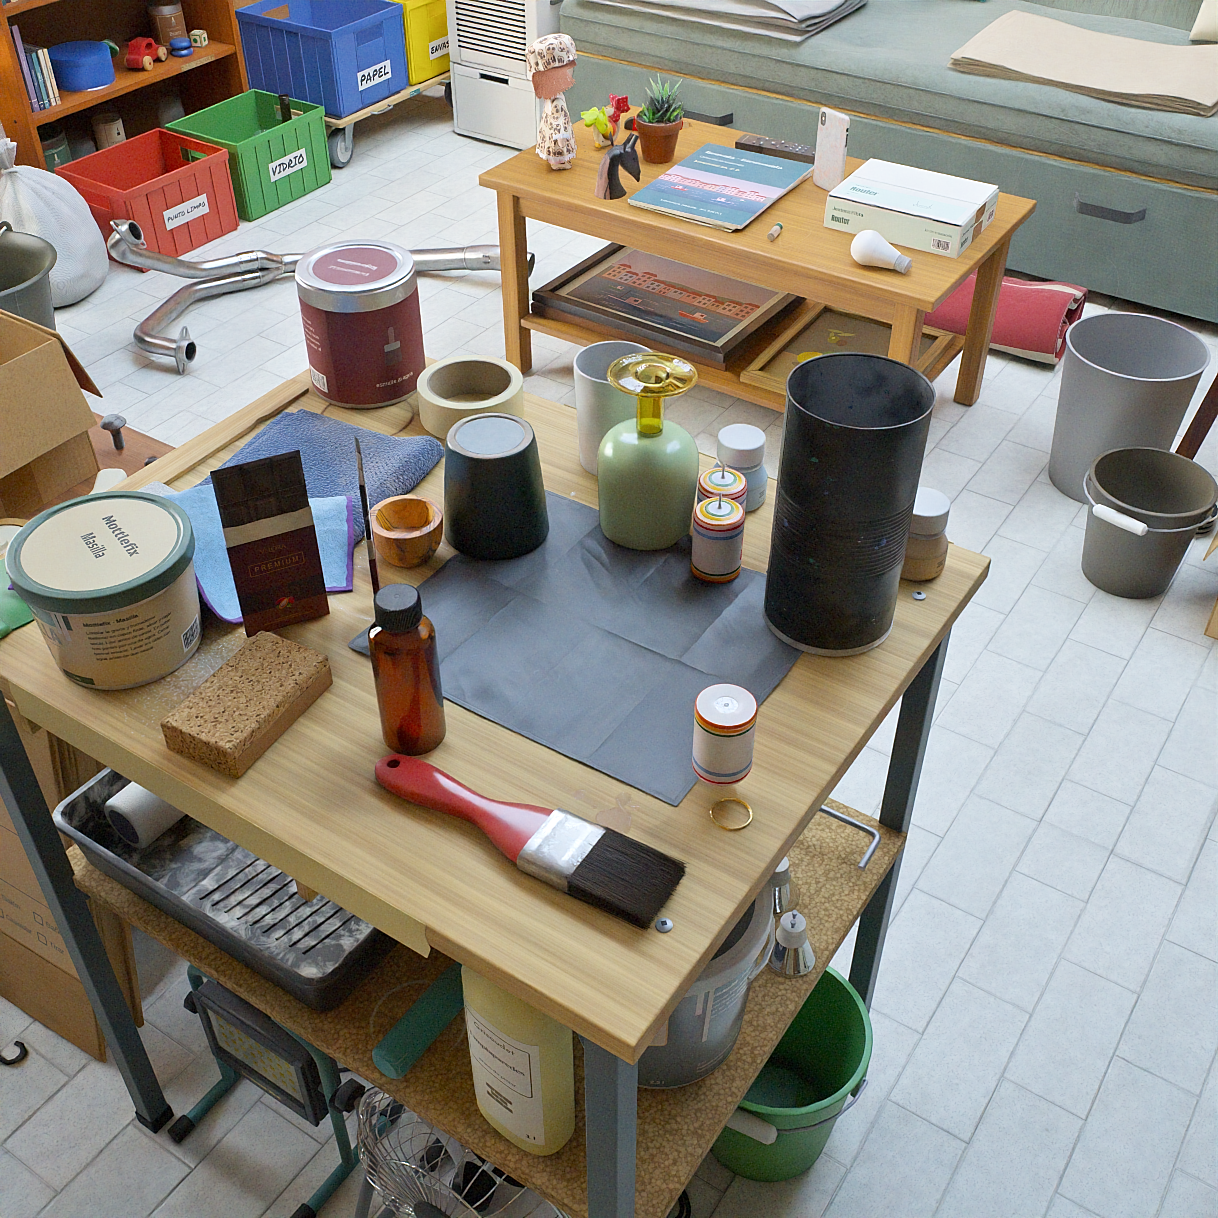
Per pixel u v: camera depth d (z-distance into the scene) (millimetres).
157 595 946
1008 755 1967
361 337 1229
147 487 1132
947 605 1057
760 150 2608
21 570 939
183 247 3216
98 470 1659
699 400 2721
